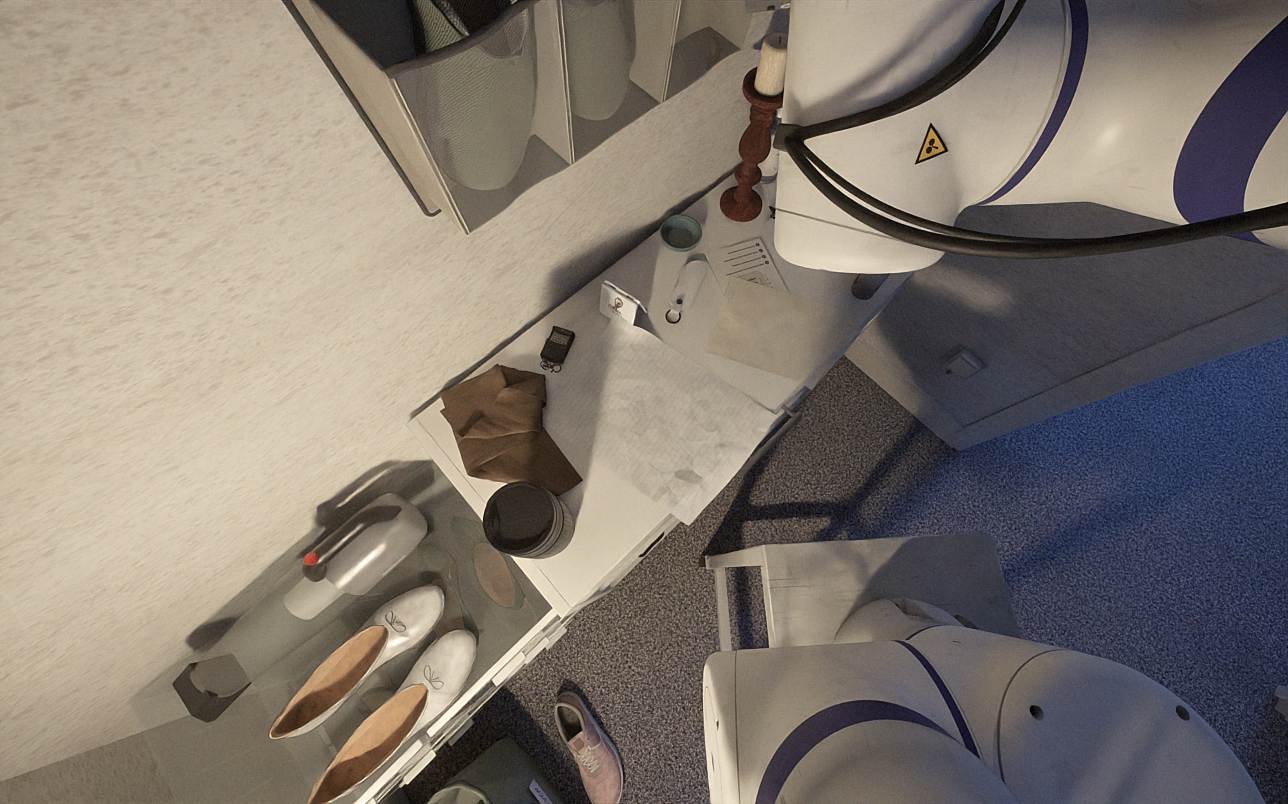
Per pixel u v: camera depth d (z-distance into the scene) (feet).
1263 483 4.813
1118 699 1.104
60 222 1.040
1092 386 3.290
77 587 1.734
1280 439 4.971
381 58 1.173
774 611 2.000
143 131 1.021
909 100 0.698
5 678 1.826
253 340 1.496
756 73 2.067
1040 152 0.771
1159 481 4.789
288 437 1.887
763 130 2.274
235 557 2.192
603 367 2.427
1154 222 2.507
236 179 1.176
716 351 2.472
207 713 2.242
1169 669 4.231
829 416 4.935
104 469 1.480
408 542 2.423
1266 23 0.617
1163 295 2.688
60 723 2.218
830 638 1.969
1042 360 3.472
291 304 1.497
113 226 1.094
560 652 4.136
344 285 1.581
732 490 4.651
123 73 0.954
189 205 1.152
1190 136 0.664
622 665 4.113
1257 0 0.639
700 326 2.522
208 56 1.008
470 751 3.881
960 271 3.483
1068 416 5.000
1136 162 0.738
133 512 1.656
